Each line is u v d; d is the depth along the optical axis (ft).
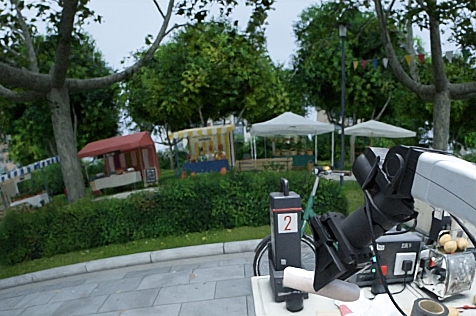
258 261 7.220
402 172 0.953
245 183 12.307
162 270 10.226
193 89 44.268
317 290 1.546
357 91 48.116
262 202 12.730
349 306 2.821
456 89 14.412
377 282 3.098
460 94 14.580
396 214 1.177
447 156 0.862
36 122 35.639
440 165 0.801
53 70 9.023
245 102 56.194
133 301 8.147
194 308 7.659
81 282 9.738
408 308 2.853
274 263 3.109
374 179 1.224
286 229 2.779
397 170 0.968
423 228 7.412
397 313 2.690
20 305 8.295
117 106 48.146
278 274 2.918
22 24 10.142
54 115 11.228
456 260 2.751
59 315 7.544
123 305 7.948
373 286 3.095
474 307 2.809
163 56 41.394
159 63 44.949
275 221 2.718
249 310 7.488
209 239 12.032
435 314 2.456
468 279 2.868
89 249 12.602
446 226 6.139
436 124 16.535
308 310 2.886
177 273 9.888
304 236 7.083
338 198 13.758
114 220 12.016
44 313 7.690
